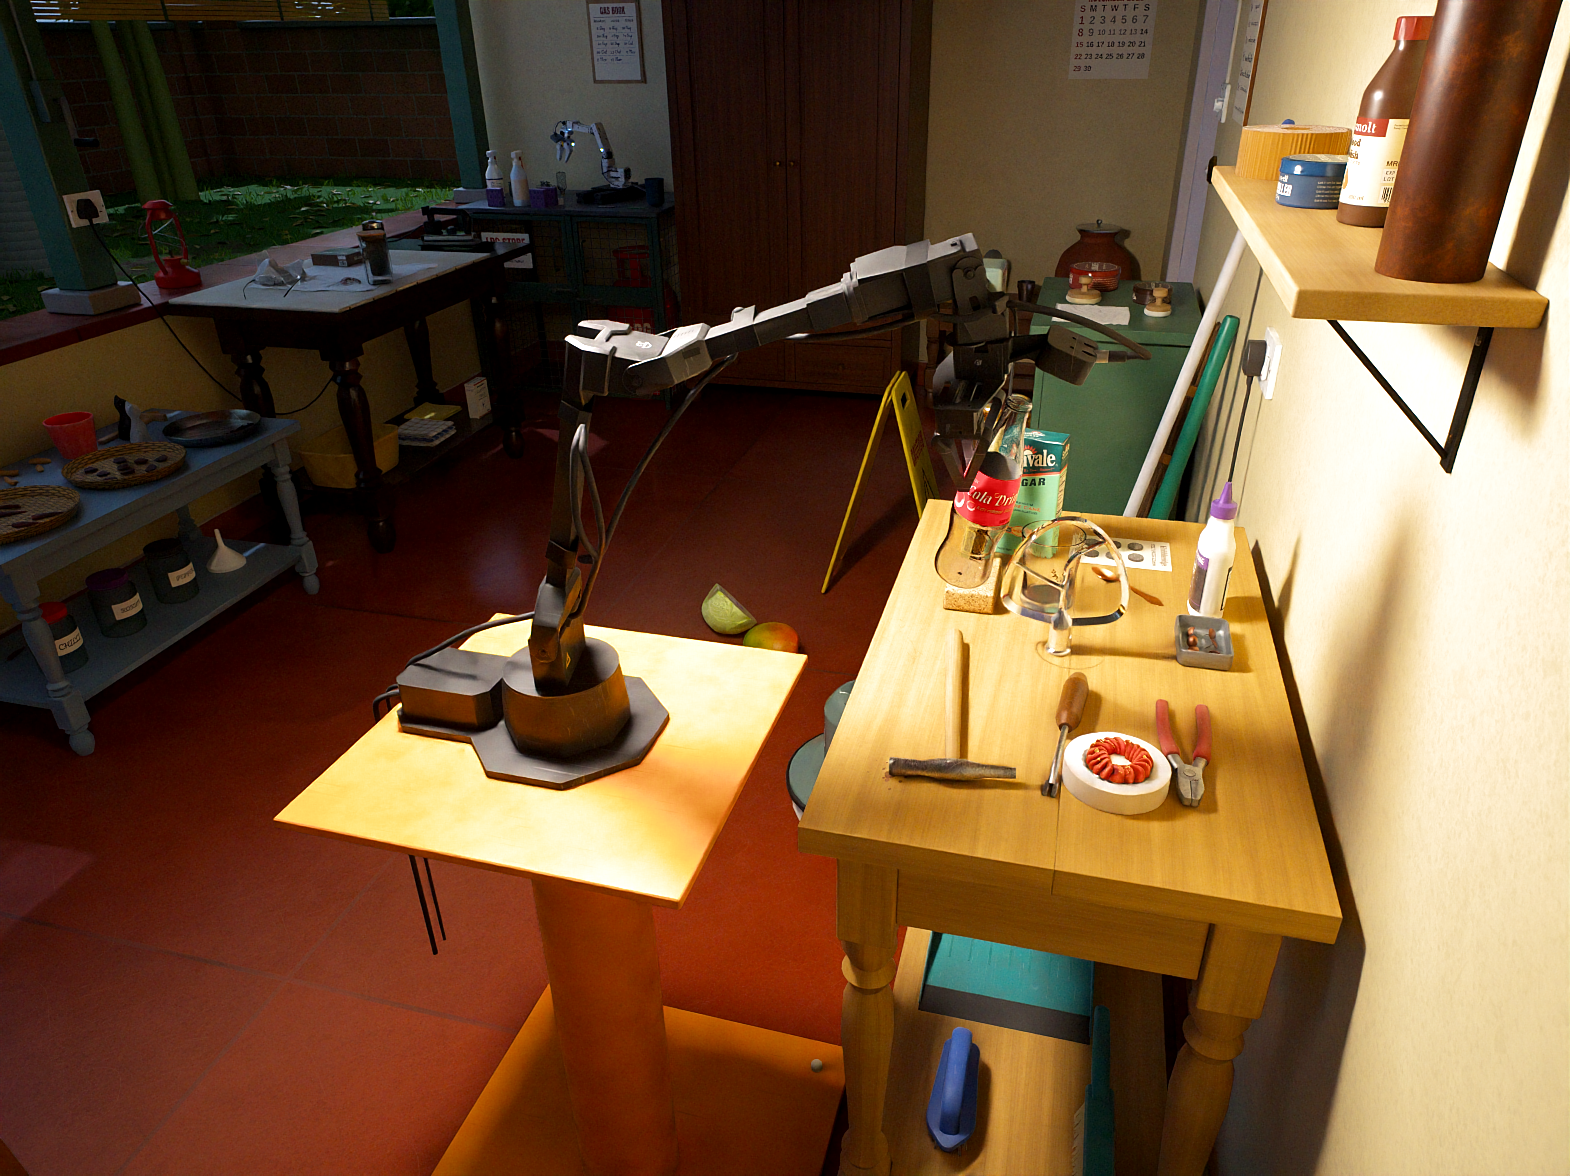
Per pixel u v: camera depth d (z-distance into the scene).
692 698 1.214
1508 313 0.677
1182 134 4.020
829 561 3.265
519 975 1.847
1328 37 1.461
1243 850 0.947
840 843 0.980
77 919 1.980
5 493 2.425
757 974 1.842
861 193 4.068
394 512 3.649
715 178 4.185
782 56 3.912
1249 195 1.084
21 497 2.436
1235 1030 1.005
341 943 1.918
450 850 0.993
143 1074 1.681
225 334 3.103
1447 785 0.745
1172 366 2.361
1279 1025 1.125
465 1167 1.522
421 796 1.064
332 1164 1.543
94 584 2.560
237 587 2.863
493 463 4.052
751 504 3.666
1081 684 1.142
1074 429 2.484
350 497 3.287
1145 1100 1.394
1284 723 1.118
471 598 3.085
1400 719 0.857
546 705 1.078
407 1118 1.606
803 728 2.488
